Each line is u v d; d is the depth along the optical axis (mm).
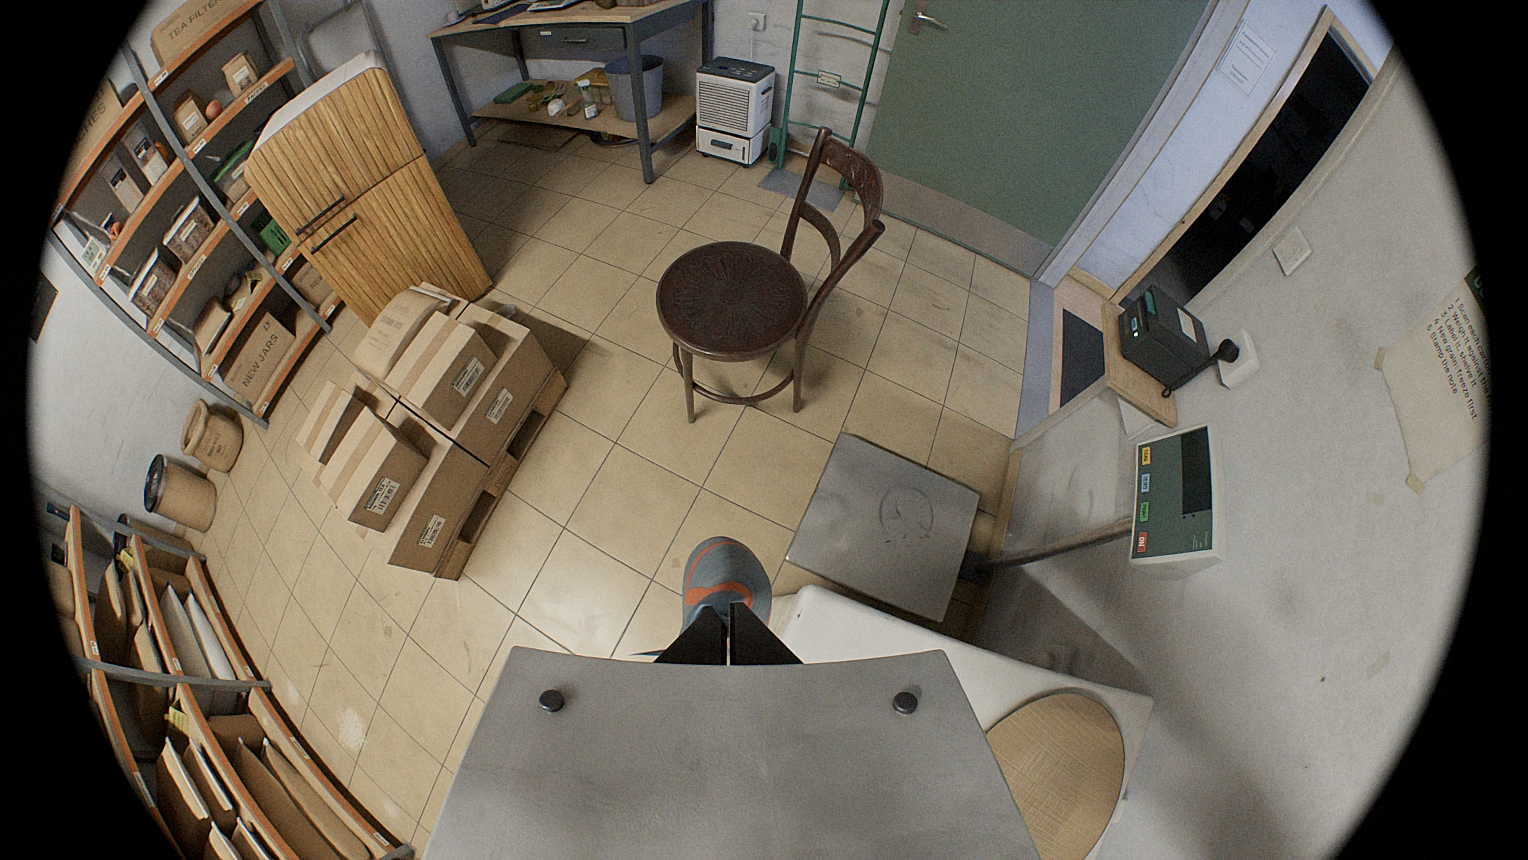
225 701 526
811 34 1568
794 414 1492
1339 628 142
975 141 1470
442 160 2085
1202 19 534
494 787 55
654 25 1390
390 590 1084
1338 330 250
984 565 1168
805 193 1020
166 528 756
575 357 1534
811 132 2059
